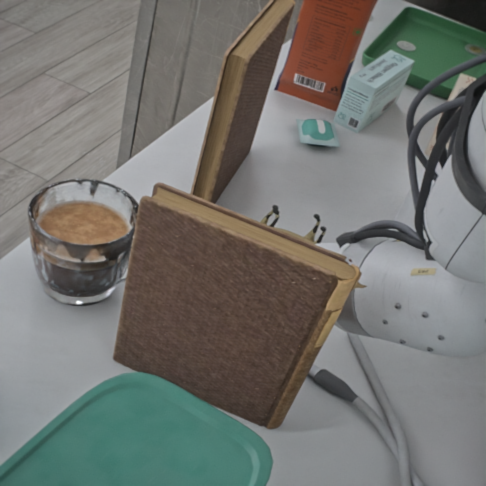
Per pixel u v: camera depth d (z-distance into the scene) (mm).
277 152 845
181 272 517
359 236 562
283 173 821
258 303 508
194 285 521
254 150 840
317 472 580
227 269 498
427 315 504
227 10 1441
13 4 2863
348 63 855
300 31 844
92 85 2580
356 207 803
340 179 831
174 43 1541
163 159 803
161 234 501
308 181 819
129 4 3000
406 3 1162
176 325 556
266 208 778
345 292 477
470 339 504
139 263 528
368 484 580
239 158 790
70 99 2506
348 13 809
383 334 544
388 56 905
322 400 628
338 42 837
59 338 625
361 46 1042
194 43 1520
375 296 531
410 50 1048
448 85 1003
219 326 539
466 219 429
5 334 618
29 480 414
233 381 574
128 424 449
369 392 641
